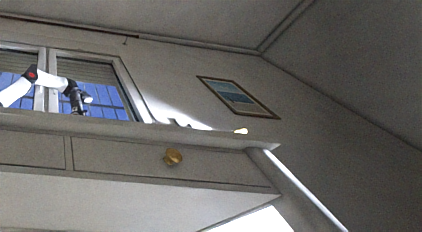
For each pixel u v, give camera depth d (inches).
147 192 15.81
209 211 18.51
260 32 86.15
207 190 15.39
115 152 16.50
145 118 44.65
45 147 15.85
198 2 78.26
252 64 82.16
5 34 68.13
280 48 83.89
